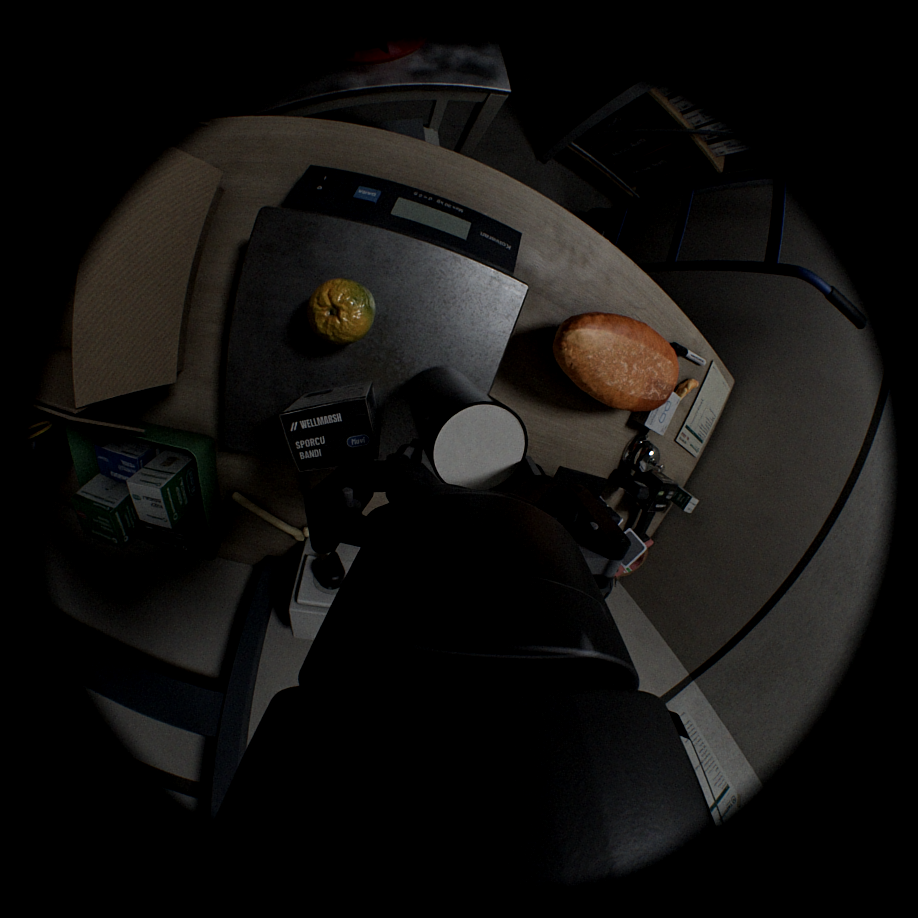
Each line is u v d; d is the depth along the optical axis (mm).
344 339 204
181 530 264
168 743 113
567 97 519
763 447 425
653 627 609
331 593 318
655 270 556
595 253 295
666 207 638
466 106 543
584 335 257
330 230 182
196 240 134
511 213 253
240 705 190
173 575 306
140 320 122
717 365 448
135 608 217
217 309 222
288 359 232
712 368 441
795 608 278
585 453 464
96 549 226
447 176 215
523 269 294
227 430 244
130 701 105
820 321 247
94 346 86
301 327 221
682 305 652
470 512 60
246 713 190
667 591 609
